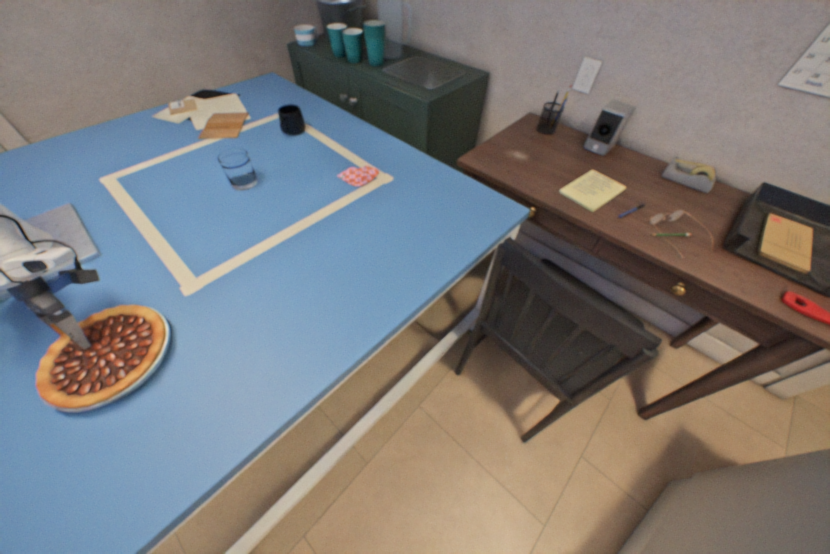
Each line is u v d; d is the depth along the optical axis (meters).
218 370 0.667
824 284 0.853
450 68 1.513
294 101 1.450
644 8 1.039
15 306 0.757
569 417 1.360
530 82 1.404
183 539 1.096
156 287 0.797
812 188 1.010
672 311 1.552
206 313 0.752
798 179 1.020
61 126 1.459
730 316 0.900
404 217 0.971
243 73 1.879
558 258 1.820
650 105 1.168
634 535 1.100
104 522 0.510
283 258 0.862
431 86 1.382
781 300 0.819
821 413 1.384
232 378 0.657
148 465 0.559
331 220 0.959
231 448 0.578
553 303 0.742
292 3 1.867
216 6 1.626
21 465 0.557
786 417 1.372
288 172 1.108
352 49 1.484
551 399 1.406
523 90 1.444
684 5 0.978
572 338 0.786
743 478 0.924
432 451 1.273
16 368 0.664
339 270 0.839
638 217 1.018
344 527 1.121
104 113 1.539
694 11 0.971
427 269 0.845
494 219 0.971
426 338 1.582
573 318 0.721
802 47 0.876
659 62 1.087
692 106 1.093
